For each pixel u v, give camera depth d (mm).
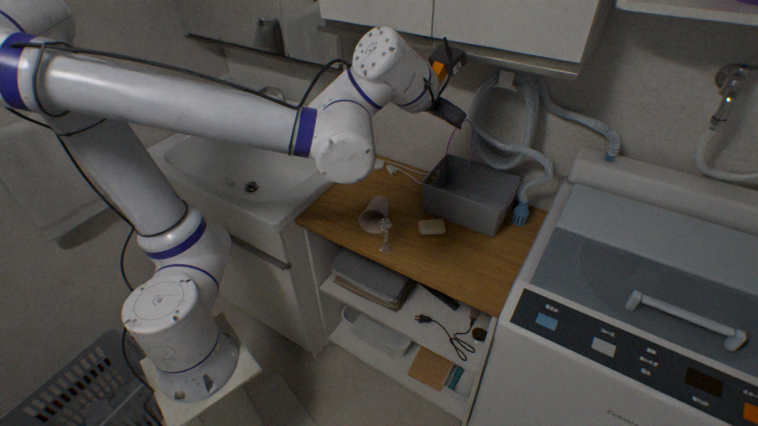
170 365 922
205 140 1728
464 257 1177
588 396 816
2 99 578
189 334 894
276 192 1616
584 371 736
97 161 806
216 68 1760
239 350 1106
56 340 1571
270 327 1942
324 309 1690
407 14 949
